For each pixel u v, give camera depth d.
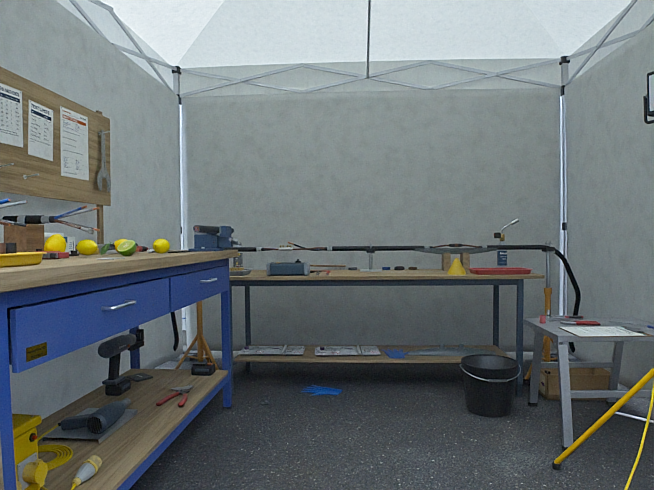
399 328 3.587
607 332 2.074
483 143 3.515
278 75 3.661
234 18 3.225
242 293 3.654
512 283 2.714
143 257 1.547
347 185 3.584
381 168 3.564
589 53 3.169
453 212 3.541
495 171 3.517
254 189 3.627
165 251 1.954
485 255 3.535
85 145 2.214
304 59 3.603
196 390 2.232
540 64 3.493
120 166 2.727
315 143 3.590
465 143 3.522
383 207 3.571
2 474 0.895
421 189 3.550
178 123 3.618
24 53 1.903
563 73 3.478
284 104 3.597
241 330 3.661
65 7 2.285
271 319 3.645
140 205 2.986
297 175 3.604
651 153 2.404
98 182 2.282
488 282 2.723
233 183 3.636
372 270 3.082
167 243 1.955
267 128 3.608
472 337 3.554
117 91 2.683
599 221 2.970
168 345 3.356
